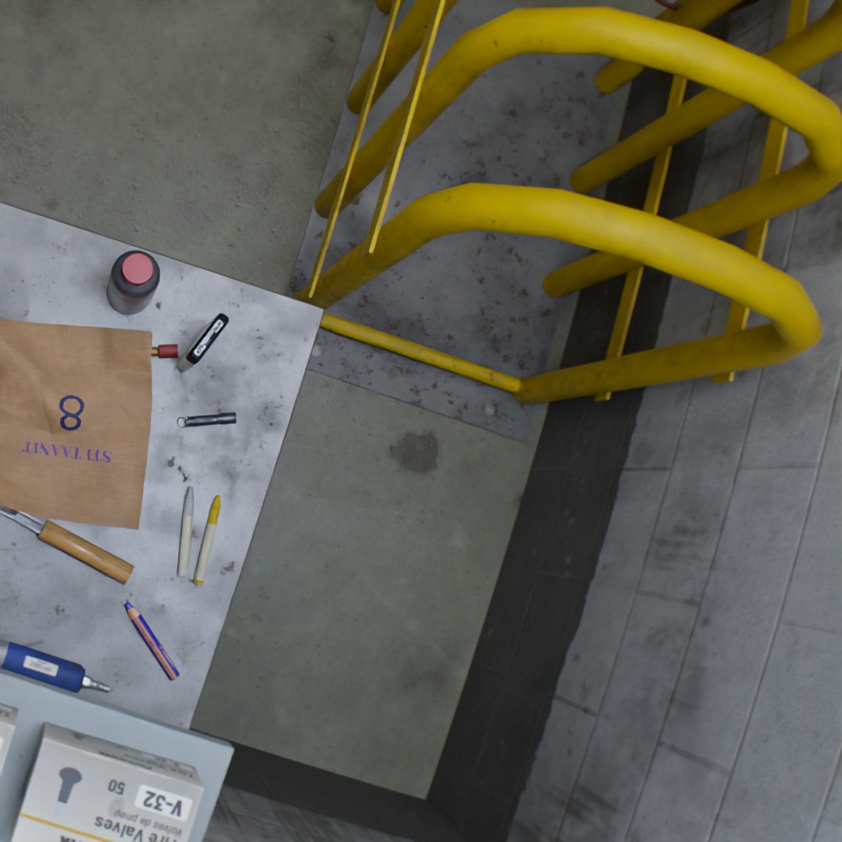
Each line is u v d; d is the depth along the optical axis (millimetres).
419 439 2371
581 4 2456
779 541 1405
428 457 2368
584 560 1972
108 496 1459
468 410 2371
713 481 1623
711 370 1607
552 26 1340
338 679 2328
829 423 1372
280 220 2413
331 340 2385
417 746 2315
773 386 1536
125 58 2444
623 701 1669
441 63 1557
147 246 2408
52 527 1439
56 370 1475
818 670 1234
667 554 1690
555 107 2429
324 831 1773
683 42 1268
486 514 2357
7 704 915
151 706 1444
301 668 2331
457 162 2418
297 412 2377
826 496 1332
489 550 2351
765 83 1263
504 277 2396
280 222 2412
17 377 1465
